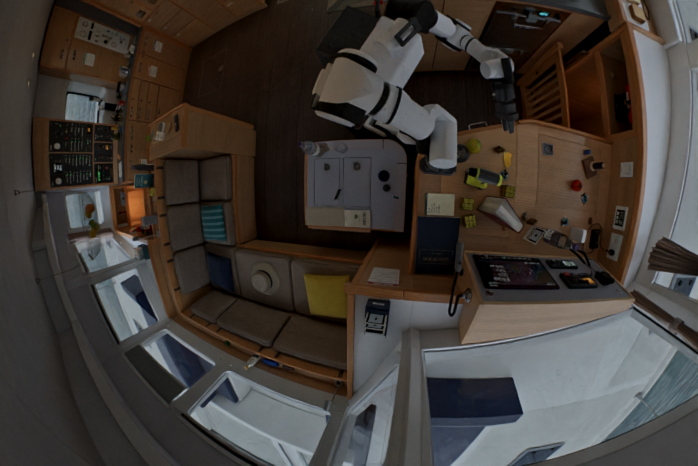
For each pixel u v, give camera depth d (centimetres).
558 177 74.6
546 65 79.7
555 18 48.5
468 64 118.8
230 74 186.9
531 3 46.2
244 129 172.8
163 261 150.6
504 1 51.4
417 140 43.6
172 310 161.7
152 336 127.9
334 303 146.3
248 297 185.0
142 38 115.2
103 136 126.7
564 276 62.1
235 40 175.2
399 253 139.2
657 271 38.3
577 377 71.7
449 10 67.3
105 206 164.7
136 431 28.6
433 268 100.1
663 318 26.0
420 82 147.4
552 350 74.9
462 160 85.7
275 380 121.1
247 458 60.1
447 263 97.8
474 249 94.5
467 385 86.2
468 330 66.8
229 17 155.8
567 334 58.0
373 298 90.7
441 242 96.5
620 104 49.7
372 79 27.3
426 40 96.9
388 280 97.4
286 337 142.0
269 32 164.4
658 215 40.5
